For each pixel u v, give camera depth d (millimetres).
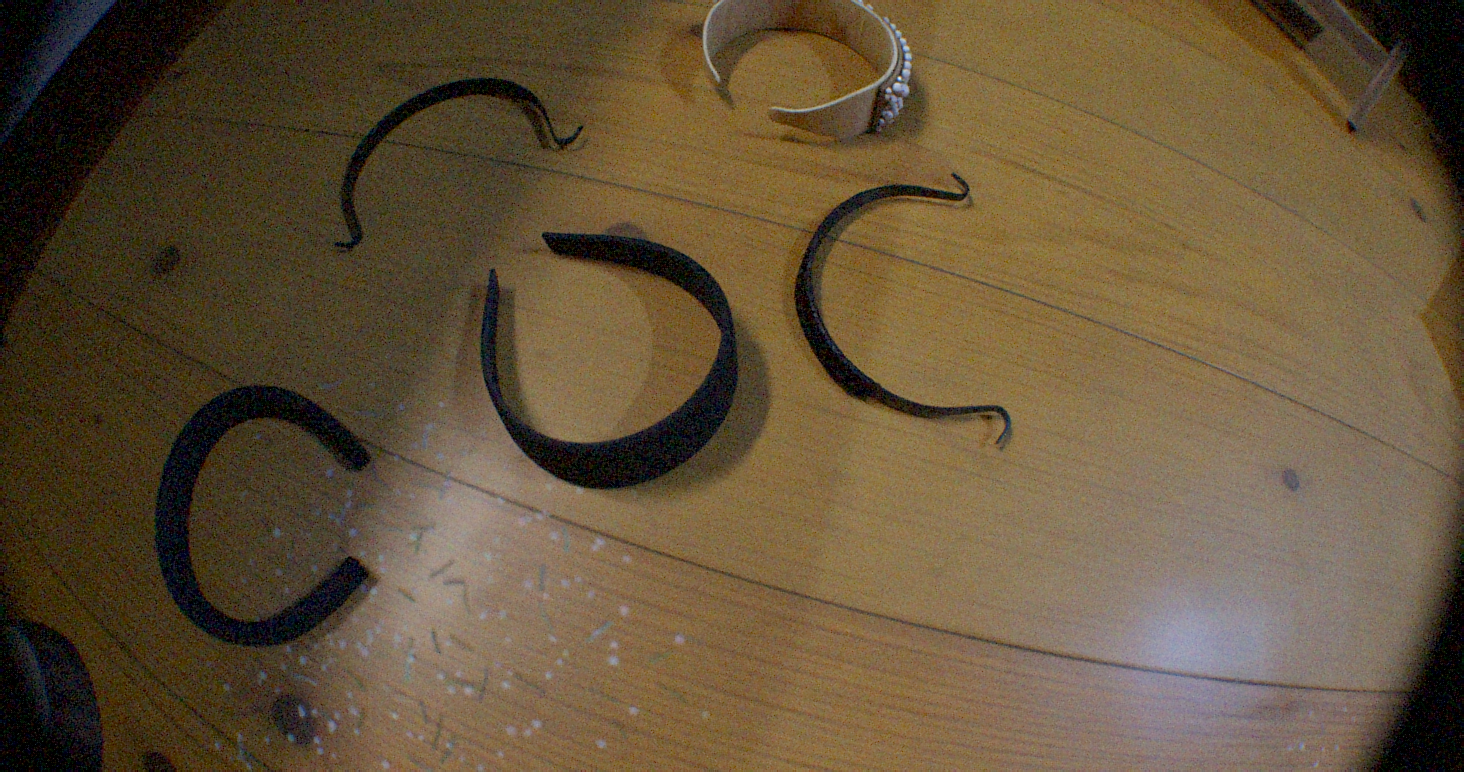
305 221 409
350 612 305
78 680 249
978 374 365
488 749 281
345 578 296
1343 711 263
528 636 305
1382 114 541
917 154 431
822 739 287
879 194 405
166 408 349
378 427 348
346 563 299
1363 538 314
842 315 379
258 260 396
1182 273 399
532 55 473
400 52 483
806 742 286
